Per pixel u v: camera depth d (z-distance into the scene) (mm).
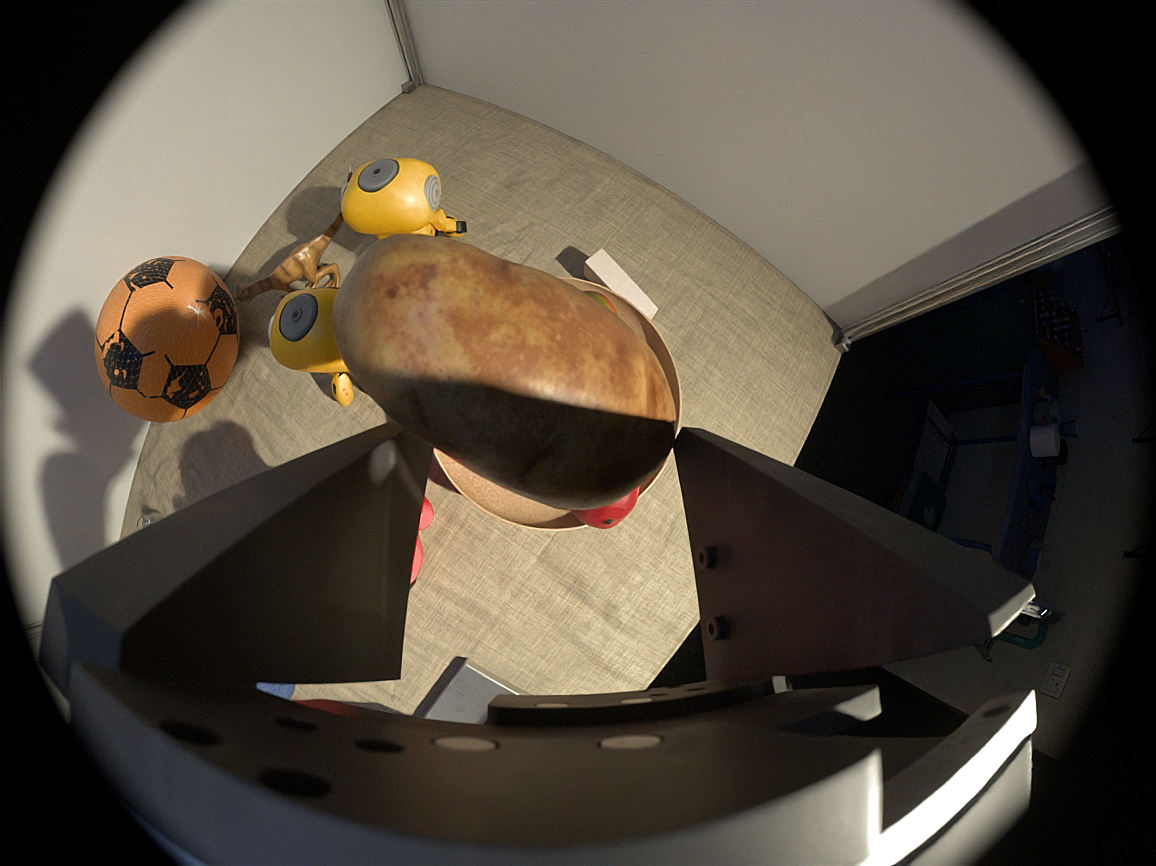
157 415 252
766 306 457
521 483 80
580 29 261
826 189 296
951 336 1021
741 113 278
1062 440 550
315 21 201
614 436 80
